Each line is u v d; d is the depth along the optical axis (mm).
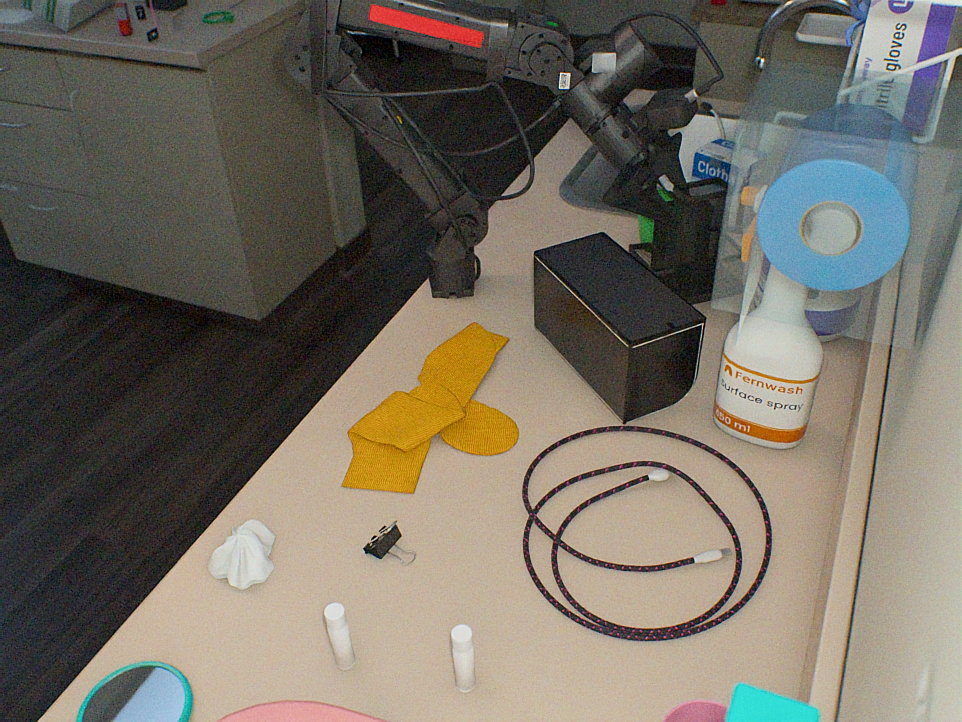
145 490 2123
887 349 875
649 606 767
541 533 835
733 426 918
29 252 2747
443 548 825
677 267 1084
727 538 822
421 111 3872
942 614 340
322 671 727
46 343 2611
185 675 728
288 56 942
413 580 797
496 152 3520
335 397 1002
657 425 947
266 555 816
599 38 968
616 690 705
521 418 963
